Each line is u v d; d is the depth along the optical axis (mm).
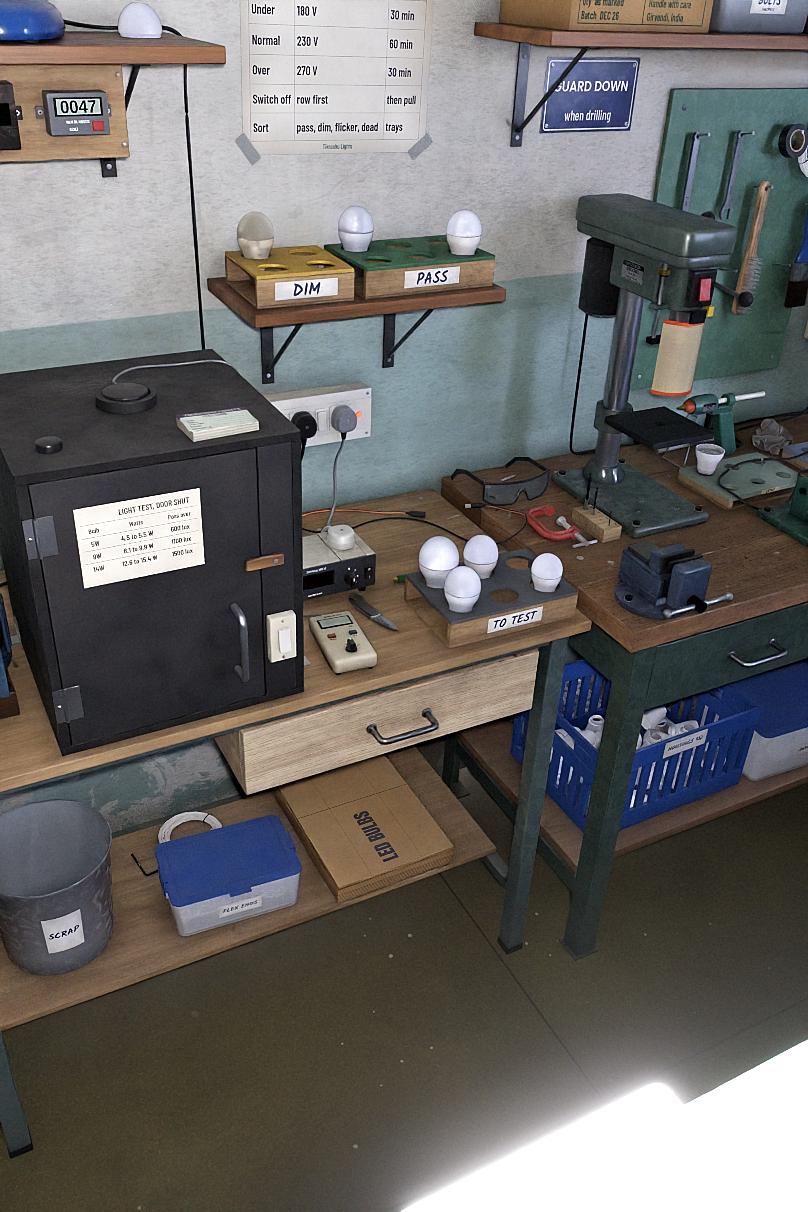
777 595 1736
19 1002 1738
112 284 1598
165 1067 1843
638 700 1750
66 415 1281
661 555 1609
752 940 2137
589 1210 94
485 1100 1813
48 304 1569
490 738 2351
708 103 1921
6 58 1166
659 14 1574
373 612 1651
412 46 1628
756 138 2012
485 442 2090
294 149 1623
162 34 1410
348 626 1578
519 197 1850
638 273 1780
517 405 2081
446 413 2010
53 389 1354
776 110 2001
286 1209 1640
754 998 2015
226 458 1238
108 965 1809
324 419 1834
